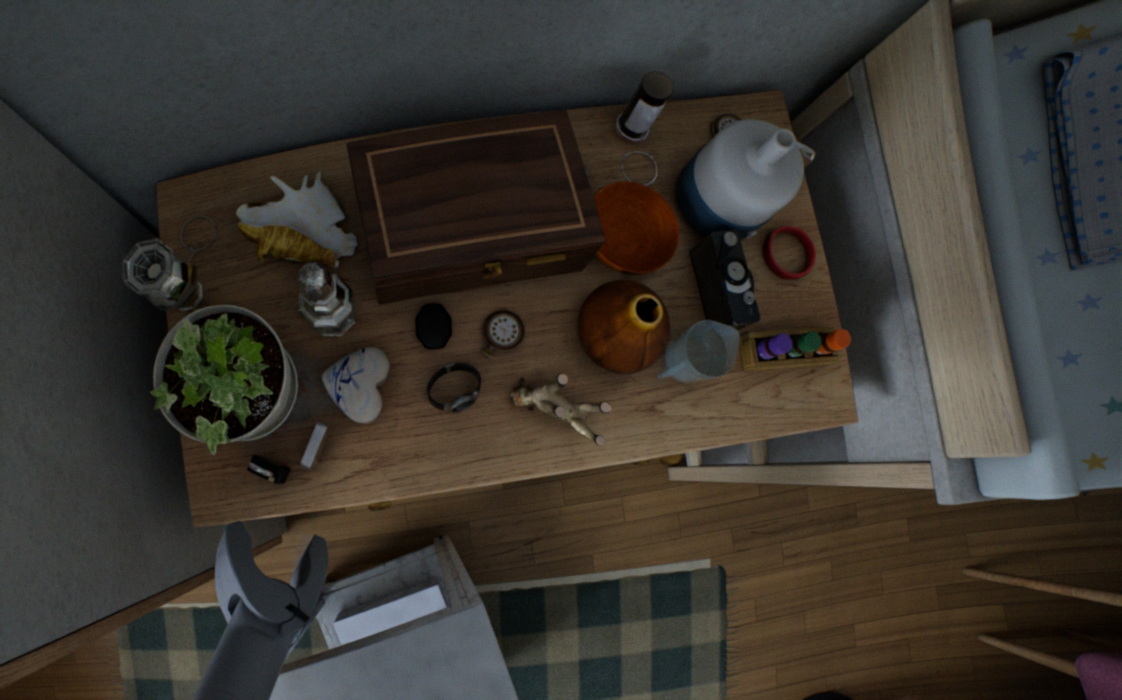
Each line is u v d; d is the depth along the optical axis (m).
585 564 1.519
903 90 0.585
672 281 0.690
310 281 0.583
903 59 0.581
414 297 0.720
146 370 0.850
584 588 1.513
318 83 0.643
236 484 0.750
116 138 0.678
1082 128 0.570
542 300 0.710
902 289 0.624
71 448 0.620
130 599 0.698
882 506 1.413
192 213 0.766
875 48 0.608
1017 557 1.366
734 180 0.570
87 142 0.671
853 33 0.614
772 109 0.675
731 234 0.614
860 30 0.611
